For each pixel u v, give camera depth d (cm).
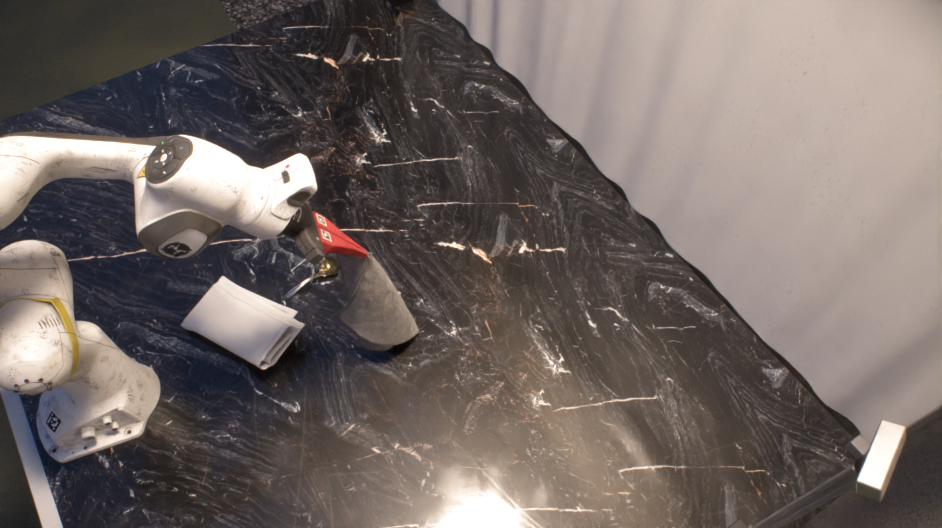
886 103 95.4
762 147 119.0
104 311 145.3
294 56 186.4
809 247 119.9
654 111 138.7
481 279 150.0
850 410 131.9
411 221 158.0
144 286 148.5
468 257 152.9
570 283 149.6
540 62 166.6
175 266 151.2
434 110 176.3
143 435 131.4
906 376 116.5
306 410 134.2
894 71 92.4
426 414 133.9
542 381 137.6
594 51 147.9
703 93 125.2
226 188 87.8
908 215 101.1
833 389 131.5
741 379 138.1
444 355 140.5
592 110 159.0
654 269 151.6
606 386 137.1
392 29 192.3
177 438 131.1
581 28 147.4
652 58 132.5
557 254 153.5
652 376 138.3
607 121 154.2
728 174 128.7
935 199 96.4
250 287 148.6
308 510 124.3
